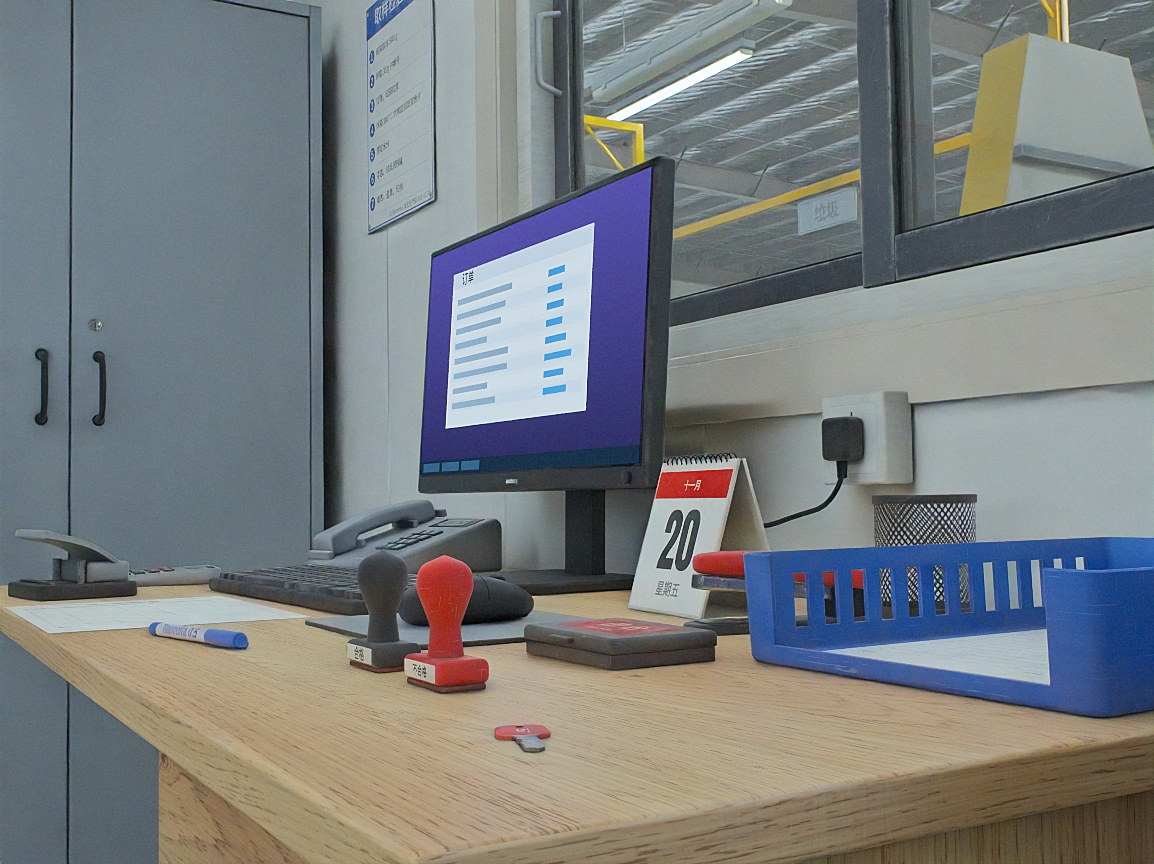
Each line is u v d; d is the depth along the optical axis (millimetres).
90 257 2190
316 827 424
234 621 1050
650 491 1521
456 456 1541
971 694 610
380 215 2272
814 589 788
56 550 2139
